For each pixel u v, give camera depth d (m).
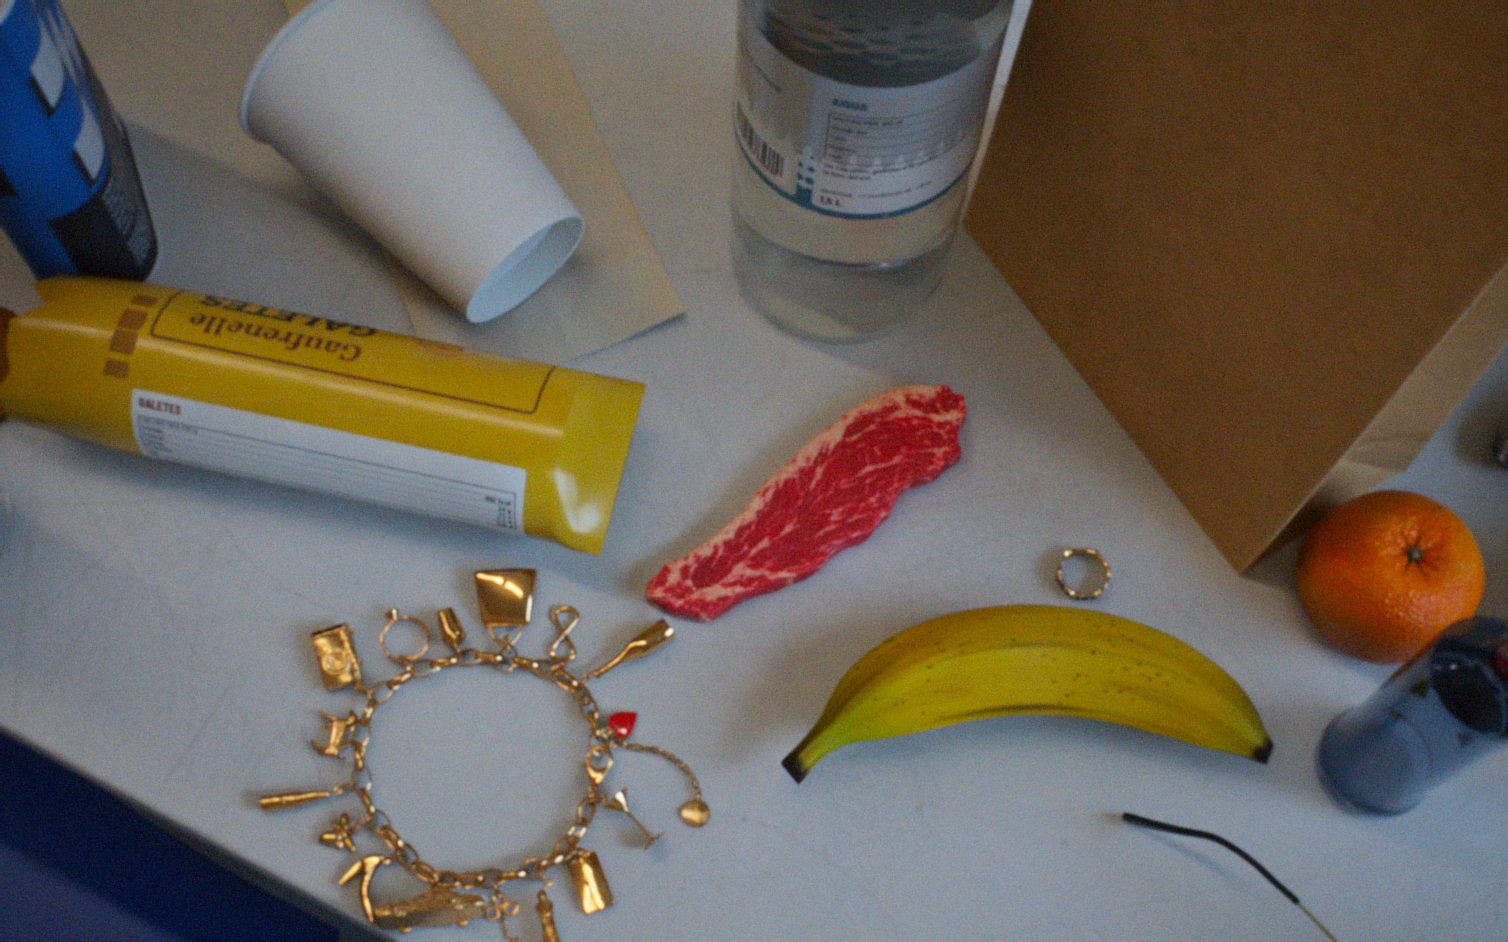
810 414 0.687
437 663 0.636
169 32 0.747
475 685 0.640
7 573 0.652
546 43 0.748
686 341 0.698
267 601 0.650
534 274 0.700
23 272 0.701
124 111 0.731
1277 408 0.588
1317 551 0.634
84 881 0.879
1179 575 0.665
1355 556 0.622
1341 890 0.621
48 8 0.616
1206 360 0.612
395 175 0.645
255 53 0.745
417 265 0.660
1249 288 0.568
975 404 0.691
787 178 0.599
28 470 0.668
